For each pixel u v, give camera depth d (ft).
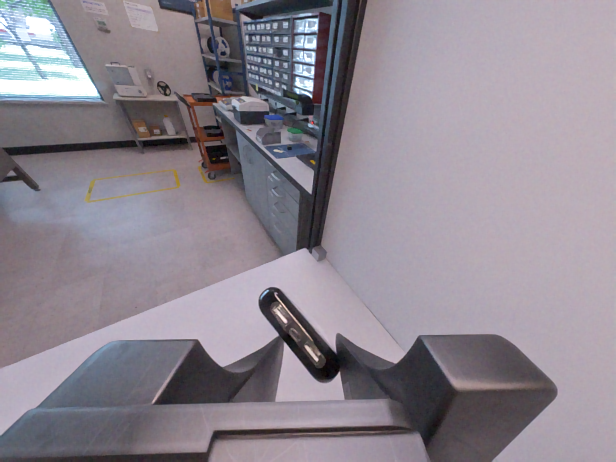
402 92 0.970
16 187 6.645
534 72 0.617
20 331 3.606
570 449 0.841
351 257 1.788
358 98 1.198
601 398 0.714
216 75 8.368
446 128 0.861
